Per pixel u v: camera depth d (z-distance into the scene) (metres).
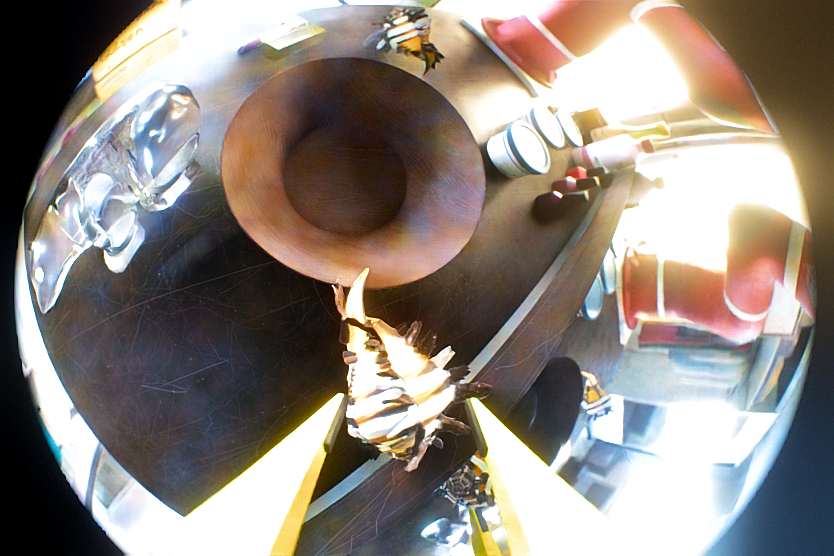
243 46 0.113
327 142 0.176
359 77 0.152
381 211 0.200
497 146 0.248
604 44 0.191
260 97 0.111
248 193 0.128
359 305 0.117
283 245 0.138
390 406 0.090
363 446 0.108
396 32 0.151
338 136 0.180
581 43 0.208
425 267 0.170
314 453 0.061
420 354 0.118
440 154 0.201
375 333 0.105
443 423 0.103
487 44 0.281
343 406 0.091
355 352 0.109
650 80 1.130
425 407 0.093
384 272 0.165
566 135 0.296
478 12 0.776
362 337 0.111
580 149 0.363
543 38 0.234
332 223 0.182
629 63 1.162
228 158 0.107
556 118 0.293
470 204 0.192
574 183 0.301
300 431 0.070
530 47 0.263
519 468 0.057
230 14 0.494
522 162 0.235
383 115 0.186
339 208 0.184
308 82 0.134
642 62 1.024
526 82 0.315
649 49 0.806
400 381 0.093
